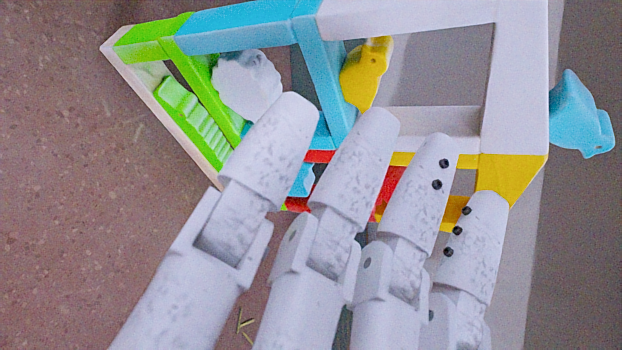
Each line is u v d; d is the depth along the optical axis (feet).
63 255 0.505
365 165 0.246
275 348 0.174
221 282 0.172
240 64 0.486
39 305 0.479
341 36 0.383
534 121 0.398
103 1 0.539
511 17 0.314
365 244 1.189
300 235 0.219
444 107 0.497
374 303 0.227
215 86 0.539
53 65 0.479
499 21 0.320
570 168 0.905
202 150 0.703
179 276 0.164
